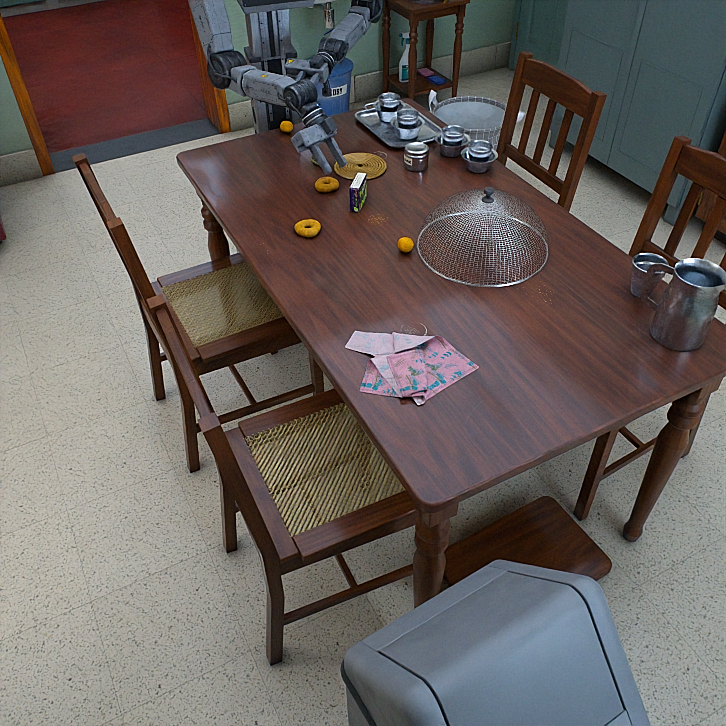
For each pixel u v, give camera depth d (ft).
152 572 6.590
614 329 5.200
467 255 5.517
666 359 4.964
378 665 3.472
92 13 17.979
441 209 6.418
